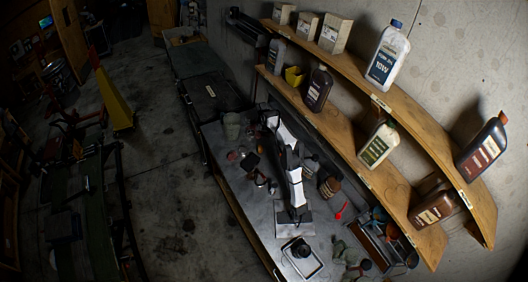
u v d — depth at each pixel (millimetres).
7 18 1151
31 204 1194
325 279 658
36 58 2396
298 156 776
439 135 389
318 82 758
